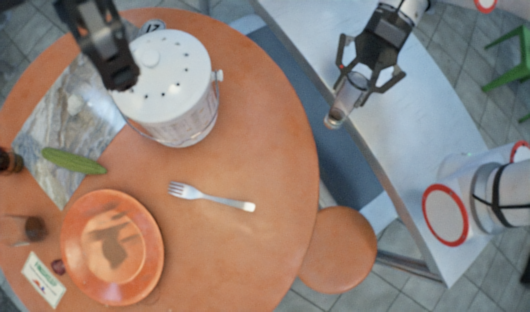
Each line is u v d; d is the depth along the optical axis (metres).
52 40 1.409
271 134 0.593
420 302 1.245
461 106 0.604
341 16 0.626
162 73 0.378
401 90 0.597
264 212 0.561
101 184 0.550
